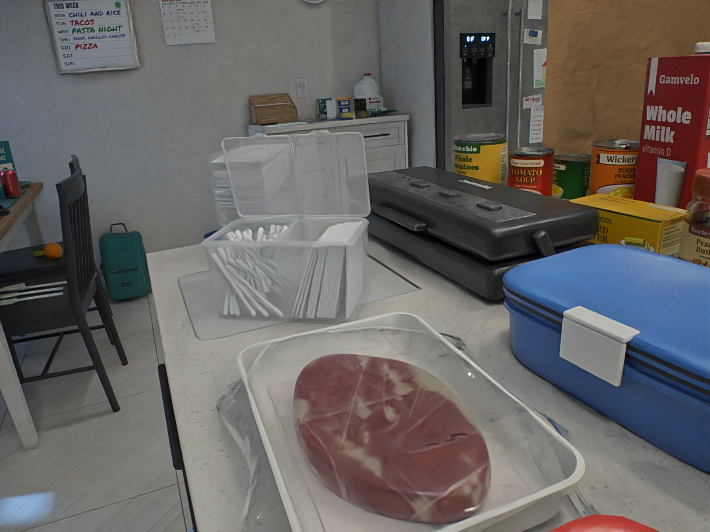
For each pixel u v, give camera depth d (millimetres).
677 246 552
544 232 485
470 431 293
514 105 2977
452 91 2784
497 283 496
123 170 2953
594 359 316
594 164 733
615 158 702
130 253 2921
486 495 263
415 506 254
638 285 369
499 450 309
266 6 3001
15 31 2535
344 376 359
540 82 3003
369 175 766
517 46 2867
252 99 3106
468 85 2914
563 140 922
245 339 475
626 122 801
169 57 2873
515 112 2994
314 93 3276
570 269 407
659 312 328
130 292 2917
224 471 313
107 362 2303
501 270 496
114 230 3030
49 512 1469
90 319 2758
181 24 2842
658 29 722
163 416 1897
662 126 603
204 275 641
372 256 669
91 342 1825
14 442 1786
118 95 2825
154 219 3106
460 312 500
